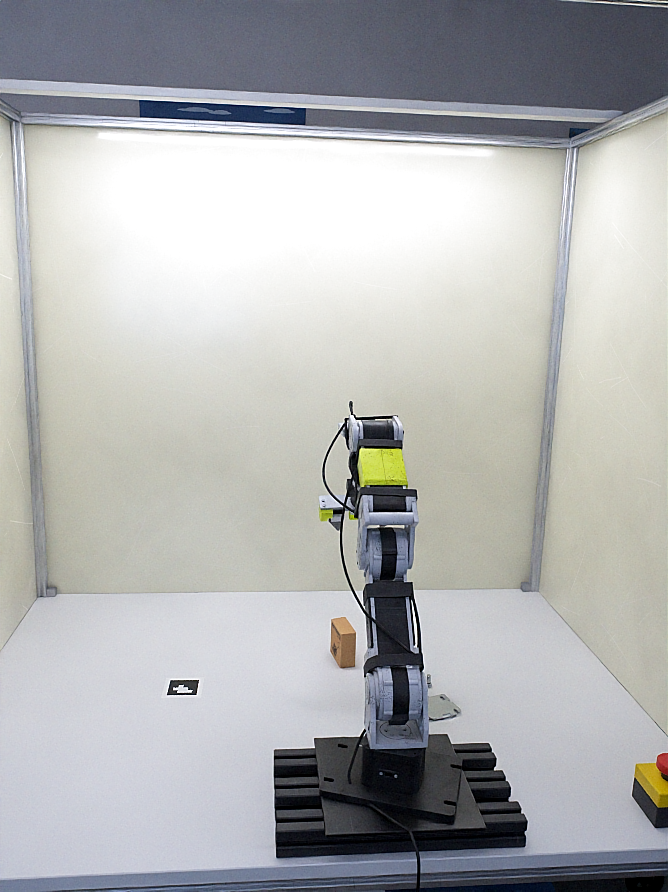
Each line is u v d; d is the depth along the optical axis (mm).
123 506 1717
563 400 1696
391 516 1084
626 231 1411
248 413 1698
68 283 1604
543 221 1669
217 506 1737
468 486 1783
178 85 2062
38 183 1558
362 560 1114
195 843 990
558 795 1103
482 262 1675
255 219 1612
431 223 1647
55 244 1585
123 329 1635
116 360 1647
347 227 1633
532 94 2134
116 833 1004
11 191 1522
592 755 1200
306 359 1685
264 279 1640
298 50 2066
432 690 1378
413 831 958
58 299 1609
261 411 1700
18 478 1580
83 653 1476
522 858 987
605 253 1496
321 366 1691
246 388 1686
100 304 1619
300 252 1635
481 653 1521
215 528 1747
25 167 1548
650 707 1313
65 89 1333
